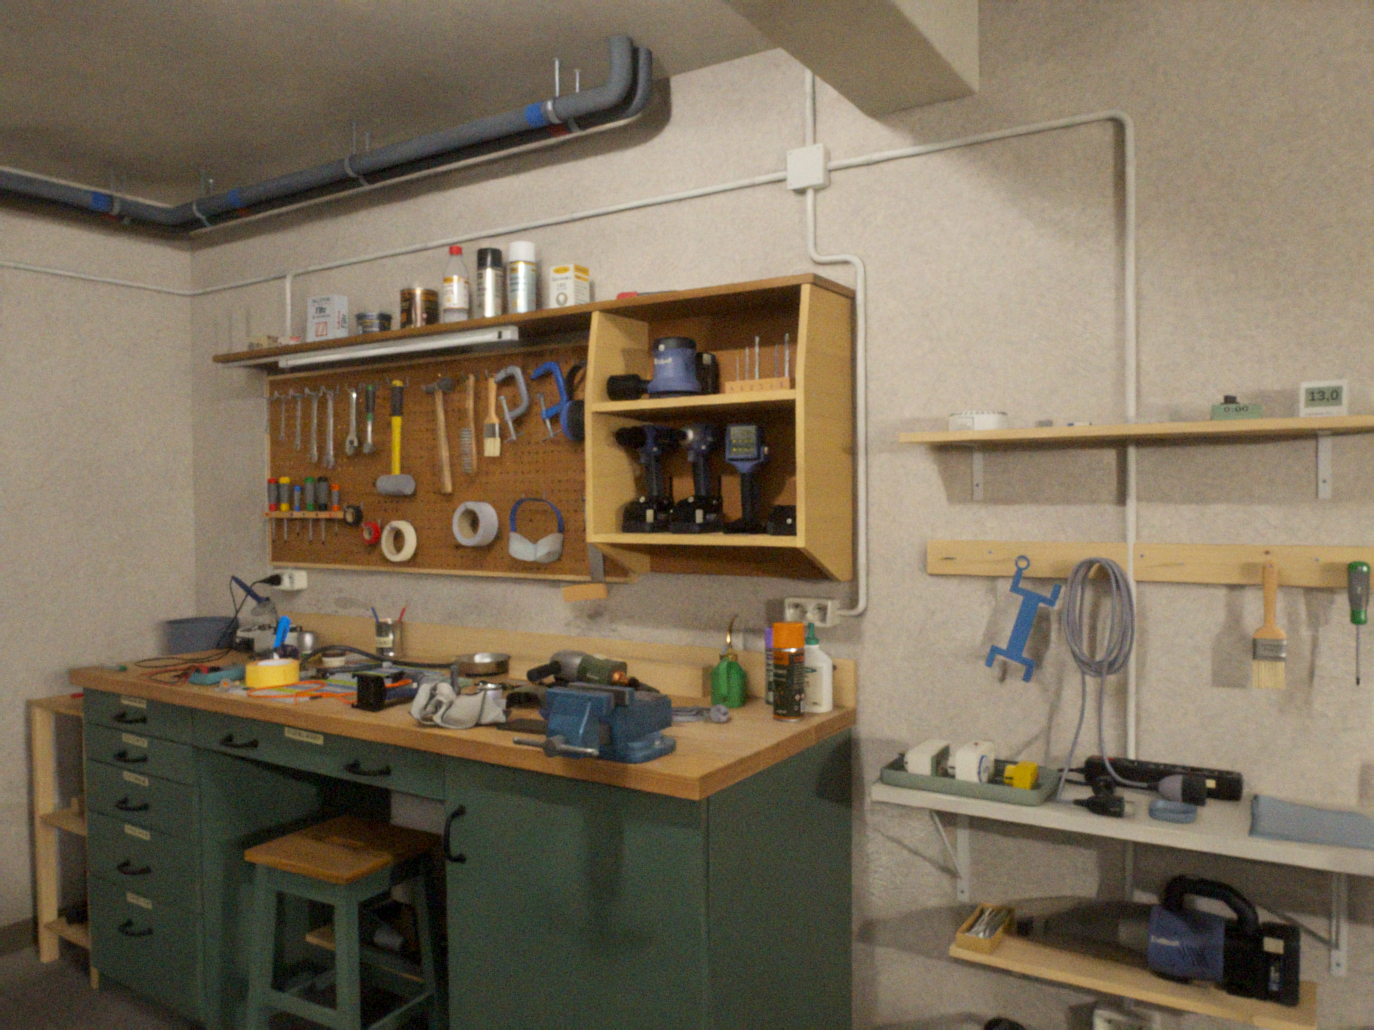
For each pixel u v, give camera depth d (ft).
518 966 6.279
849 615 7.182
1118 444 6.260
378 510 9.734
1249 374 5.866
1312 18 5.647
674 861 5.639
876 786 6.133
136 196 10.895
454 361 9.154
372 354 9.007
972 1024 6.823
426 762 6.672
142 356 11.003
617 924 5.860
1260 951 5.537
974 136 6.629
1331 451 5.655
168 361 11.253
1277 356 5.787
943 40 6.048
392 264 9.680
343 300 9.625
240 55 7.453
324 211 10.196
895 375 7.024
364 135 9.170
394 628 9.364
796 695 6.720
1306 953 5.763
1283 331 5.768
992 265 6.650
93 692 8.915
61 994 9.059
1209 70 5.936
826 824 6.865
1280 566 5.752
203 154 9.600
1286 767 5.805
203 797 8.191
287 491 10.305
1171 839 5.255
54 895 9.752
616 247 8.268
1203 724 6.035
